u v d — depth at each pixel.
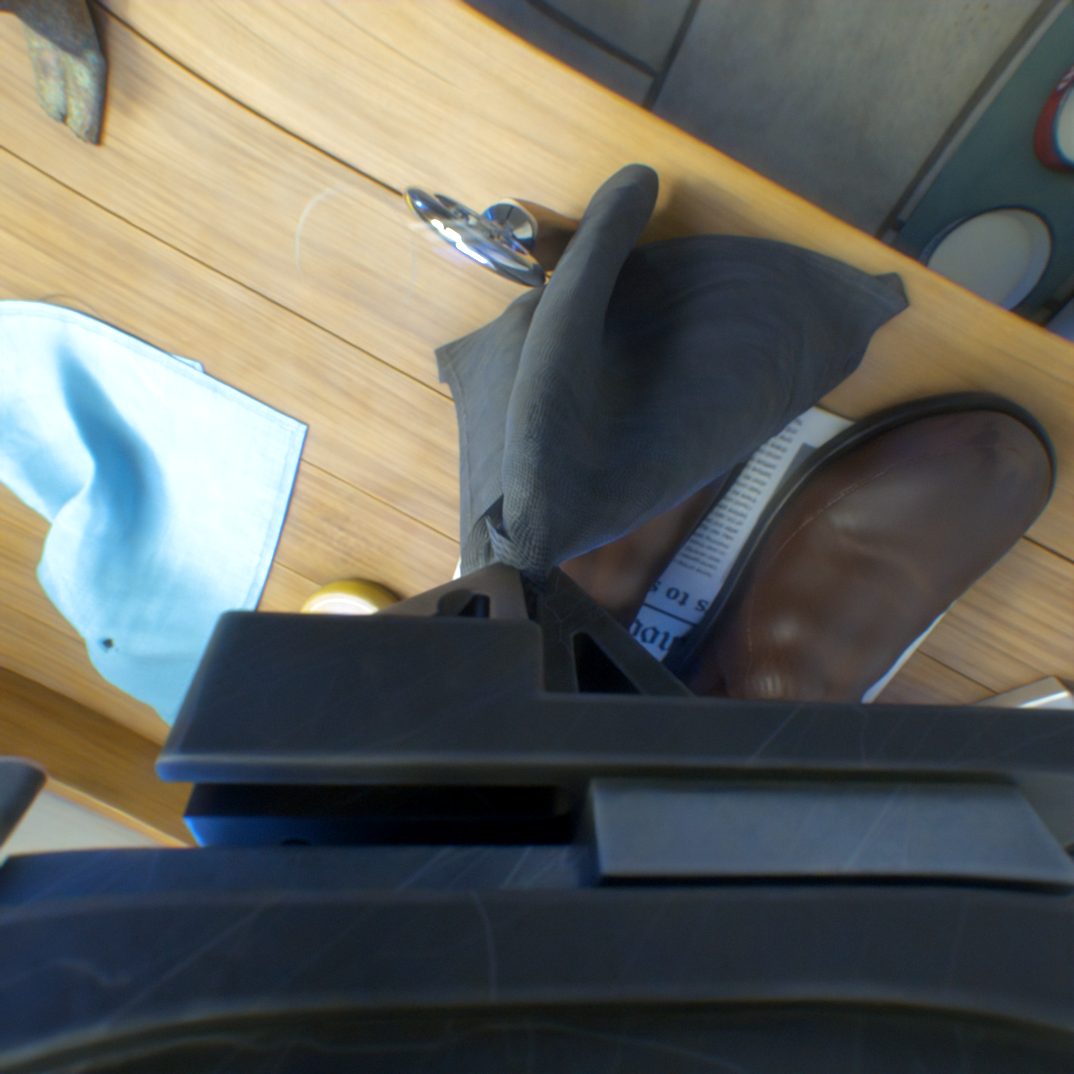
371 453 0.431
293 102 0.350
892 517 0.319
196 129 0.367
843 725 0.061
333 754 0.053
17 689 0.589
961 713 0.063
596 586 0.313
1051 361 0.331
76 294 0.425
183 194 0.383
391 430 0.421
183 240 0.395
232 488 0.463
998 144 1.001
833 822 0.056
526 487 0.122
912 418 0.326
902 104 1.004
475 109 0.334
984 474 0.301
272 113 0.355
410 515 0.446
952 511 0.311
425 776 0.055
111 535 0.463
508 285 0.368
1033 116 0.987
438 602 0.089
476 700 0.059
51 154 0.391
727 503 0.390
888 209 1.059
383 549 0.462
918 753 0.059
